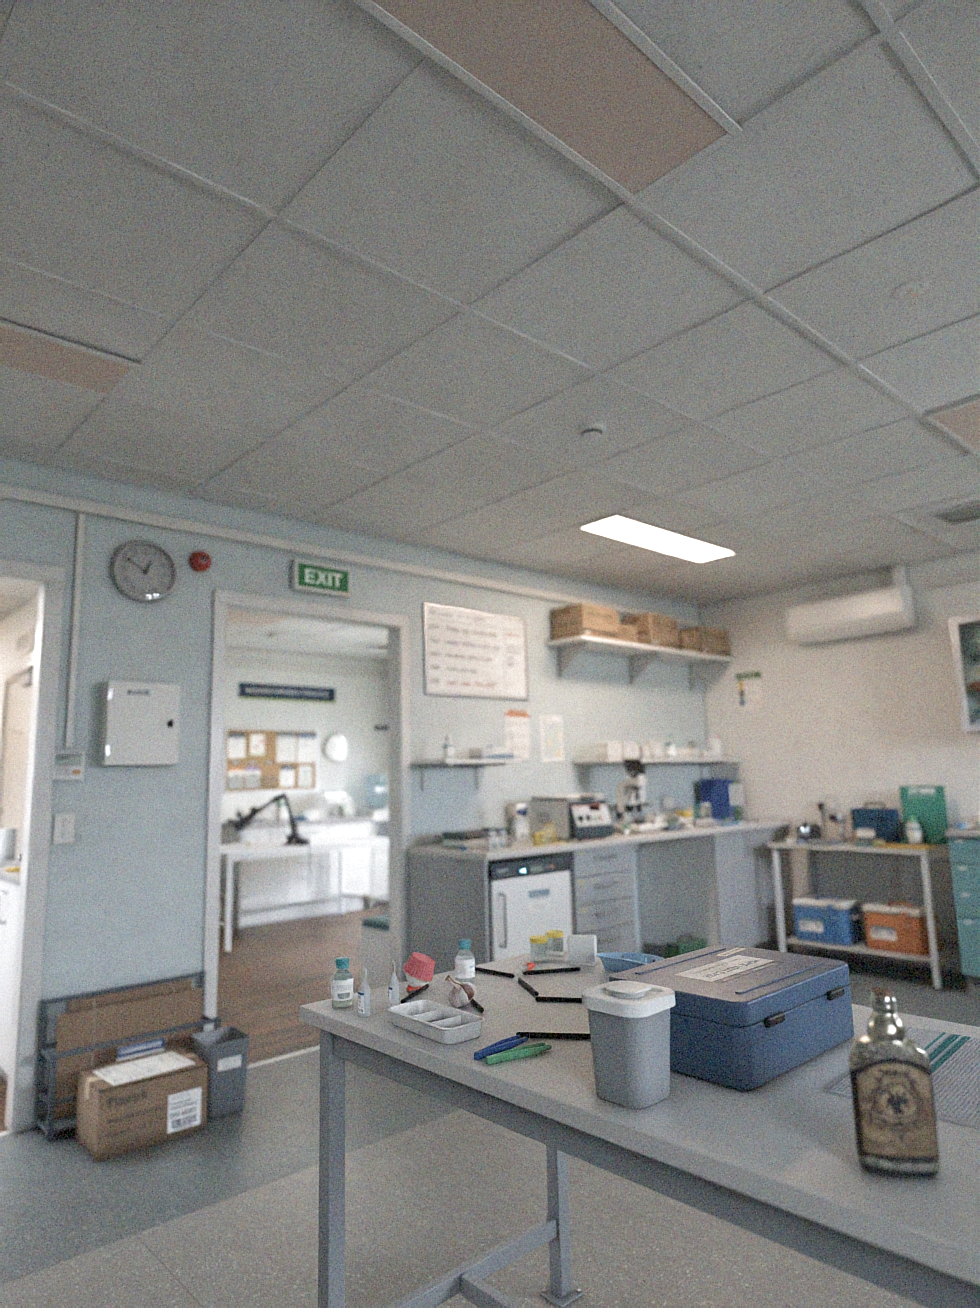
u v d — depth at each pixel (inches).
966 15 58.61
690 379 111.70
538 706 205.97
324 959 231.23
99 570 138.09
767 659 242.46
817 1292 78.16
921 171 73.85
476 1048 54.87
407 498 155.93
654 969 54.91
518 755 198.80
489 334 99.05
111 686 133.86
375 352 102.54
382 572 178.34
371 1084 134.84
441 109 65.65
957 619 193.58
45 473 134.31
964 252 85.63
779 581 231.97
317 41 59.34
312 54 60.39
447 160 71.08
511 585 203.64
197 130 67.11
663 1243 86.99
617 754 207.63
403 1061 58.49
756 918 215.90
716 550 196.00
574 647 209.36
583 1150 46.03
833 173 73.81
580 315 95.48
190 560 148.67
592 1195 97.32
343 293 89.99
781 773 236.10
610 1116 43.37
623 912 180.07
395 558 181.28
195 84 62.70
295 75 62.14
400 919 169.74
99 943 130.55
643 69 61.79
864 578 223.33
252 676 319.51
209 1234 91.01
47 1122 116.21
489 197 75.74
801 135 69.30
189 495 150.48
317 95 64.00
